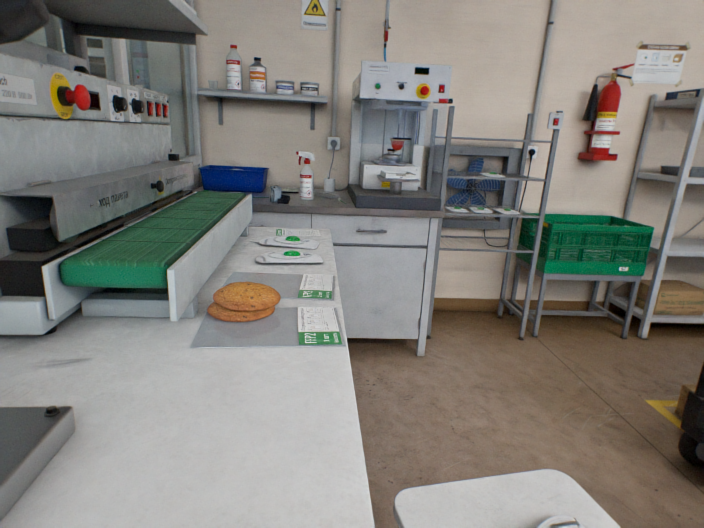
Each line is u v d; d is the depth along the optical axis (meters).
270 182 2.891
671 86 2.905
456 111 2.852
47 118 0.737
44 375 0.560
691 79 2.903
